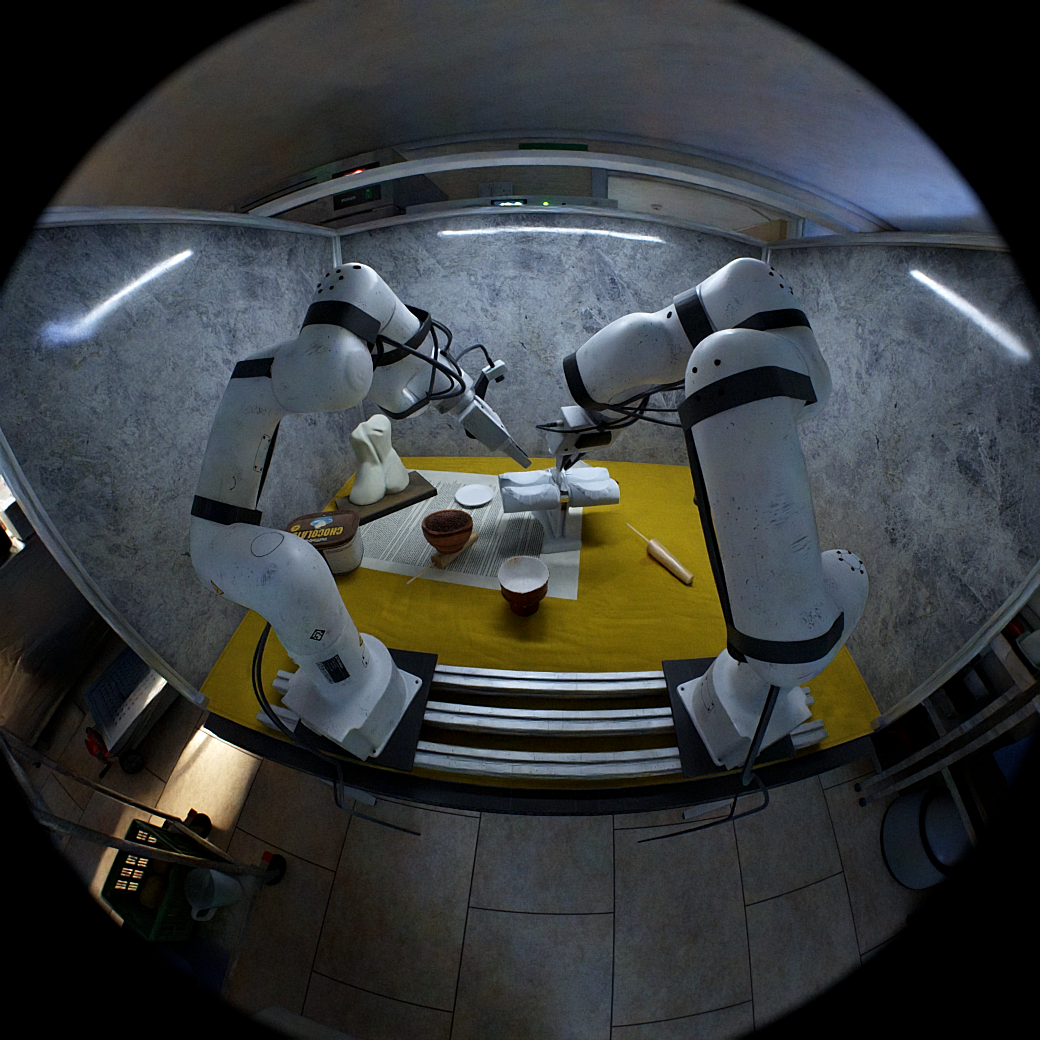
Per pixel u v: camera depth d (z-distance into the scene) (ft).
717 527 0.733
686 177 1.186
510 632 1.825
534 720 1.340
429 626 1.850
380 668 1.238
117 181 1.250
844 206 2.626
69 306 0.510
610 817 3.012
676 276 2.332
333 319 0.836
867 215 2.555
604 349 1.119
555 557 2.309
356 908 2.032
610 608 1.945
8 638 1.735
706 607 1.905
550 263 2.394
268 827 2.566
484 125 2.806
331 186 1.255
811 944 1.185
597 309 2.600
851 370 1.469
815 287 1.610
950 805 1.233
